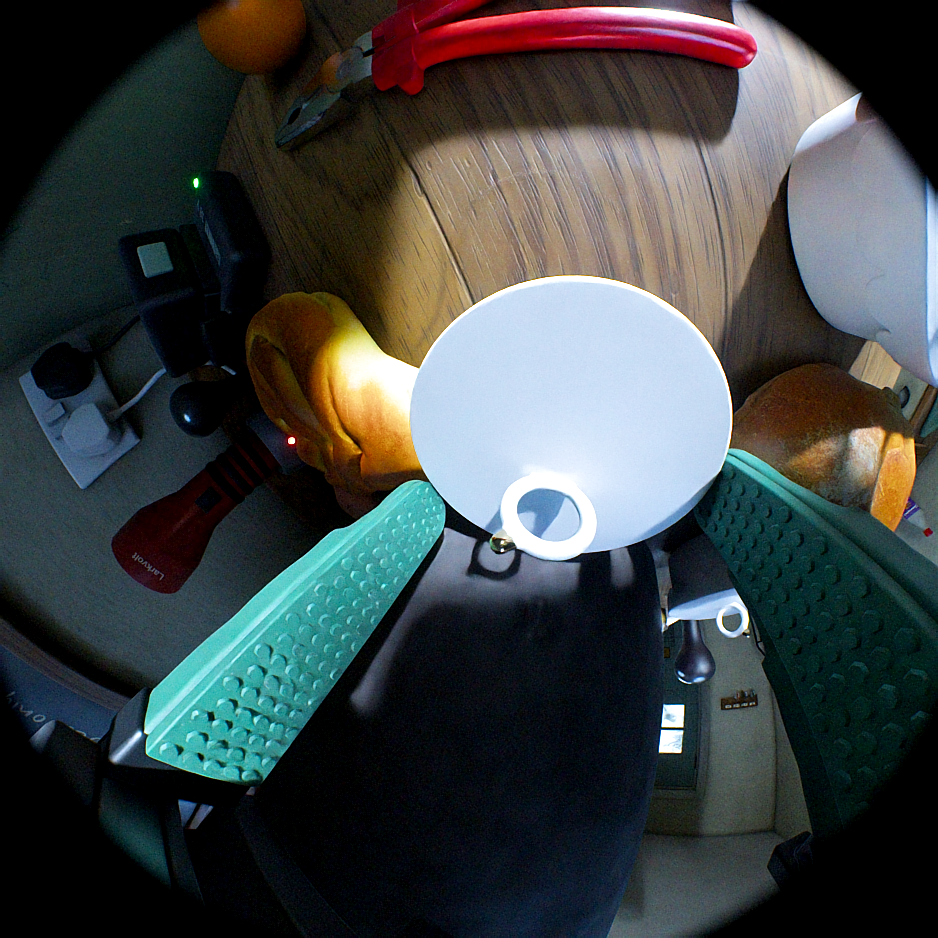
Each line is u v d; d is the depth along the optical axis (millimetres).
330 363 66
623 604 73
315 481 249
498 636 62
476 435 51
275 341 61
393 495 62
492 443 51
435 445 59
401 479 100
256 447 123
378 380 73
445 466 63
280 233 53
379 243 56
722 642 749
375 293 73
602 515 53
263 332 58
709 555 78
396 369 78
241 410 162
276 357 64
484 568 85
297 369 64
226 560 135
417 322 78
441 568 89
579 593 75
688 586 79
